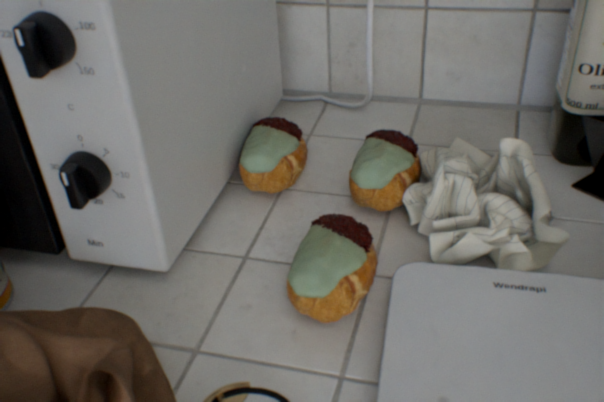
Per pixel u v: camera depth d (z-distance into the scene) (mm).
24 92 430
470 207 509
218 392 399
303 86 759
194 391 426
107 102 417
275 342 456
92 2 380
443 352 418
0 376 372
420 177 586
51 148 452
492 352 416
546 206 487
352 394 417
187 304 491
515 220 508
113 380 364
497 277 471
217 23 529
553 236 499
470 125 684
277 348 451
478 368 406
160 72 447
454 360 412
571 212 557
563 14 644
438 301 454
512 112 701
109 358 373
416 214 541
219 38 536
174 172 483
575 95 573
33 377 382
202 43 506
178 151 485
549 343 420
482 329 432
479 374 403
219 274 516
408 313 446
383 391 396
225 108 564
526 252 507
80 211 479
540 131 667
